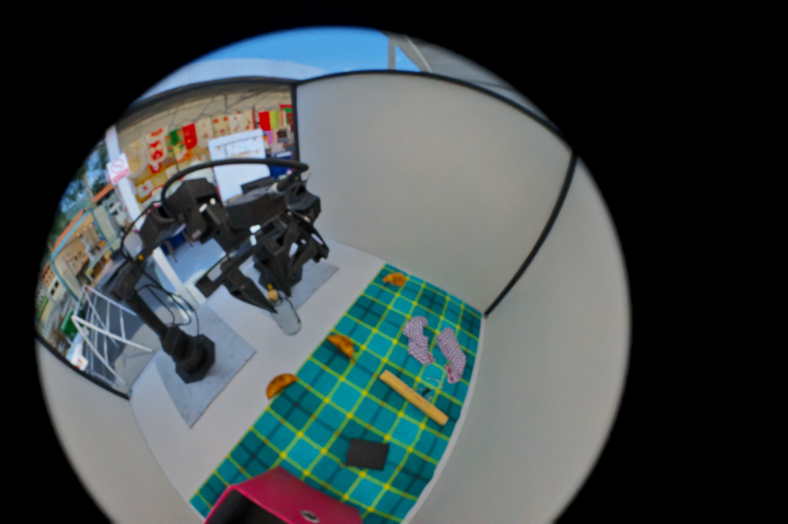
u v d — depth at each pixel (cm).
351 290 78.3
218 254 230.8
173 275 128.4
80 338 62.9
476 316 71.3
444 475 36.3
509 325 47.0
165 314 170.8
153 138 84.8
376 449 43.8
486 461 25.4
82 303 156.1
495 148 23.5
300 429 48.5
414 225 67.3
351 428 48.7
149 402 47.0
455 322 69.3
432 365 59.2
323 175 71.2
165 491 25.2
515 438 21.3
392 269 86.6
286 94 314.4
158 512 14.6
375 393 54.6
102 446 14.0
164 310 174.4
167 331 43.5
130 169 92.2
